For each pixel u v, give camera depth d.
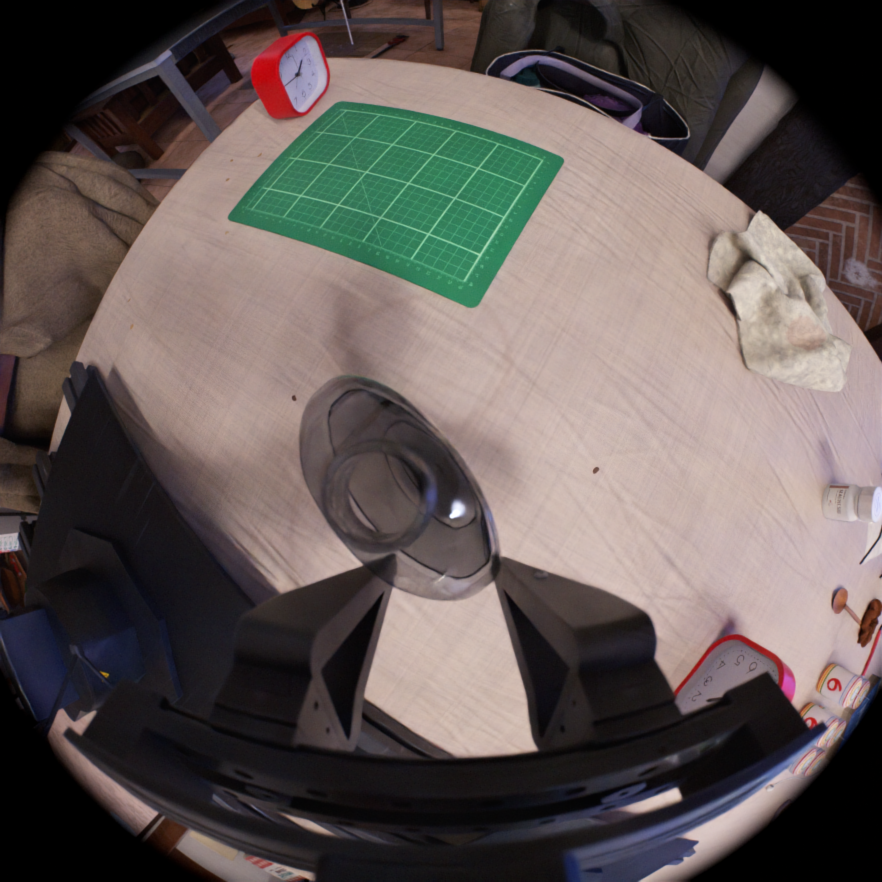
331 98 0.297
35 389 0.316
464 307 0.273
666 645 0.250
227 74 1.118
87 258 0.301
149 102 0.861
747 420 0.259
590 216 0.274
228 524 0.270
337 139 0.288
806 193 0.519
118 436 0.228
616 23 0.260
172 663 0.212
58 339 0.289
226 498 0.271
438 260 0.273
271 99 0.244
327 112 0.292
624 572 0.256
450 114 0.288
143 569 0.221
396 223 0.277
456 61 1.144
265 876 0.605
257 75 0.204
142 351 0.284
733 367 0.262
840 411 0.252
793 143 0.406
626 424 0.263
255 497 0.270
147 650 0.208
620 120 0.354
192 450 0.275
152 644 0.208
